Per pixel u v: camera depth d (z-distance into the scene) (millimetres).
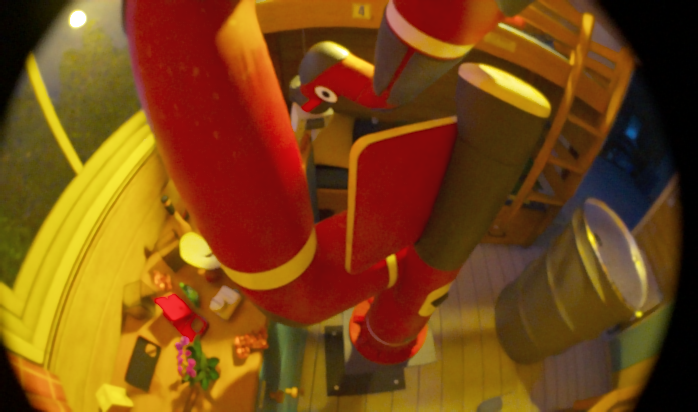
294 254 205
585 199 626
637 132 2022
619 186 2226
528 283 936
